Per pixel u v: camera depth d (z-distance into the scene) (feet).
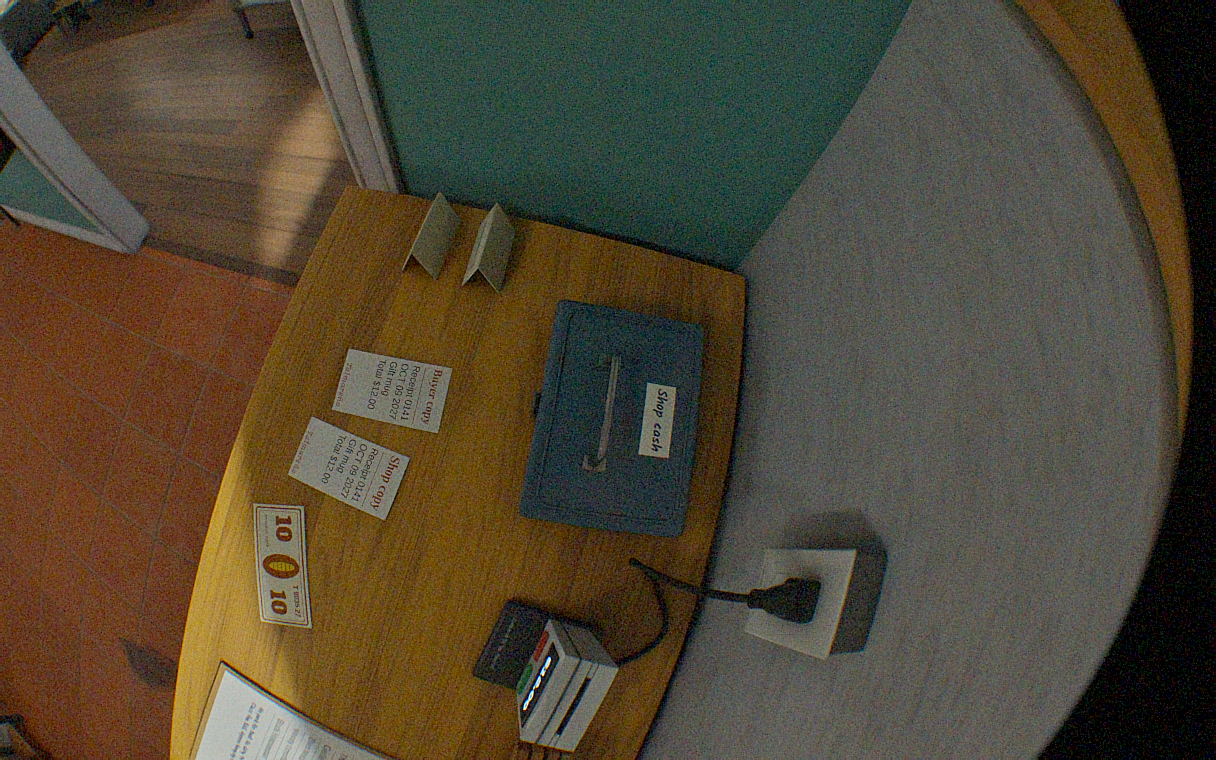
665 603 1.386
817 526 0.941
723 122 1.426
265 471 1.625
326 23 1.425
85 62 7.946
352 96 1.779
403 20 1.414
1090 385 0.187
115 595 3.383
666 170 1.750
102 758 2.203
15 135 2.665
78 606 3.245
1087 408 0.186
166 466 4.017
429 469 1.623
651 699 1.229
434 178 2.257
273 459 1.643
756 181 1.611
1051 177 0.289
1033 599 0.169
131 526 3.735
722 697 0.956
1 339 4.710
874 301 0.948
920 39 0.663
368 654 1.349
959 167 0.594
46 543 3.531
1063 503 0.190
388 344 1.812
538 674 1.055
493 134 1.867
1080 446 0.186
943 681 0.272
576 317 1.551
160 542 3.691
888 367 0.836
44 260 5.234
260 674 1.290
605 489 1.333
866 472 0.814
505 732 1.210
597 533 1.509
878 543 0.671
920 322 0.734
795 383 1.321
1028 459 0.313
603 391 1.452
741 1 0.982
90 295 4.891
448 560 1.493
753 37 1.074
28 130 2.799
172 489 3.922
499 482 1.597
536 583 1.450
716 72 1.252
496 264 1.844
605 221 2.187
